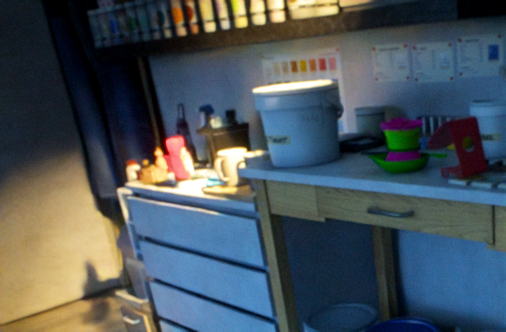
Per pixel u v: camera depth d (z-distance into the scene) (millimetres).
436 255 2135
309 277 2090
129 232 2720
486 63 1753
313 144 1670
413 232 2169
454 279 2119
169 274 2402
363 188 1469
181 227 2209
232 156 1991
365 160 1691
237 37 2024
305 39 2188
